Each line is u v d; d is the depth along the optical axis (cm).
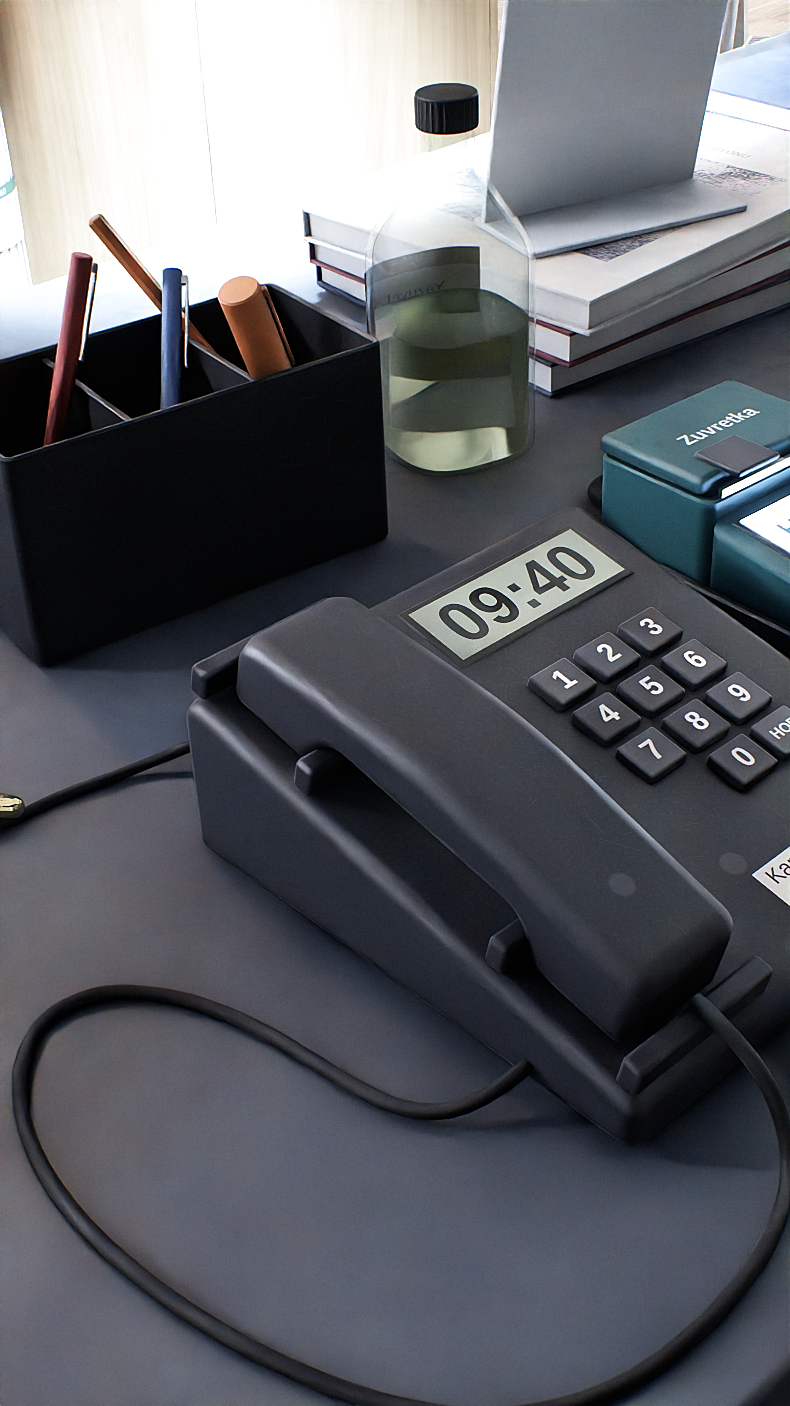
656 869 51.4
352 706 54.2
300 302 79.5
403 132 230.2
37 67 227.1
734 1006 51.2
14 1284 48.1
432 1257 48.3
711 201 97.8
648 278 91.3
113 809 65.1
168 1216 49.8
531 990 51.9
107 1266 48.5
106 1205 50.2
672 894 50.9
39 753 68.2
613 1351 45.7
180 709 70.2
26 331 102.2
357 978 57.3
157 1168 51.2
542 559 65.9
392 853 55.0
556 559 66.0
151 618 74.9
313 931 59.3
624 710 60.2
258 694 57.0
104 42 214.2
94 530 71.2
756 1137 51.3
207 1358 46.0
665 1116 50.7
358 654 56.1
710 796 58.4
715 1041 51.5
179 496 72.9
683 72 95.6
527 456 86.9
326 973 57.6
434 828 52.6
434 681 55.3
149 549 73.2
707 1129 51.6
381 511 79.7
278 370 73.3
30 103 231.9
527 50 90.0
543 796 52.3
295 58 213.6
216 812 60.4
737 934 54.4
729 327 98.3
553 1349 45.8
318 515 77.7
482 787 52.1
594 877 50.7
